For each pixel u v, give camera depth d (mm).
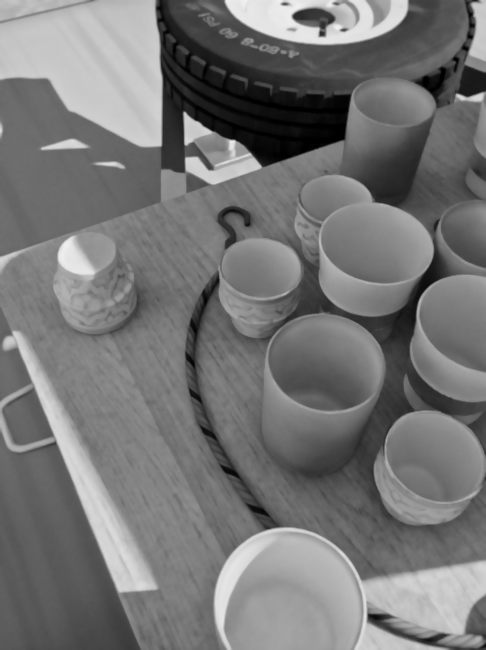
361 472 490
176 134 850
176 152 827
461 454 452
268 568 404
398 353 558
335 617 397
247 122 777
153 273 608
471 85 981
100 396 526
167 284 600
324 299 543
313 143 777
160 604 430
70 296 536
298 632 416
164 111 880
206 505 472
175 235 639
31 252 622
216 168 1275
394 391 534
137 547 453
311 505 474
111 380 536
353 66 734
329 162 712
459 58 773
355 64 736
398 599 435
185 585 438
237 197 674
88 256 529
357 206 532
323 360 491
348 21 857
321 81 724
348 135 631
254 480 485
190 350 546
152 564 446
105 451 497
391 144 601
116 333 565
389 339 567
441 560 451
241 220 654
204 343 560
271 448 484
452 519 469
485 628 424
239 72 742
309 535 358
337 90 729
